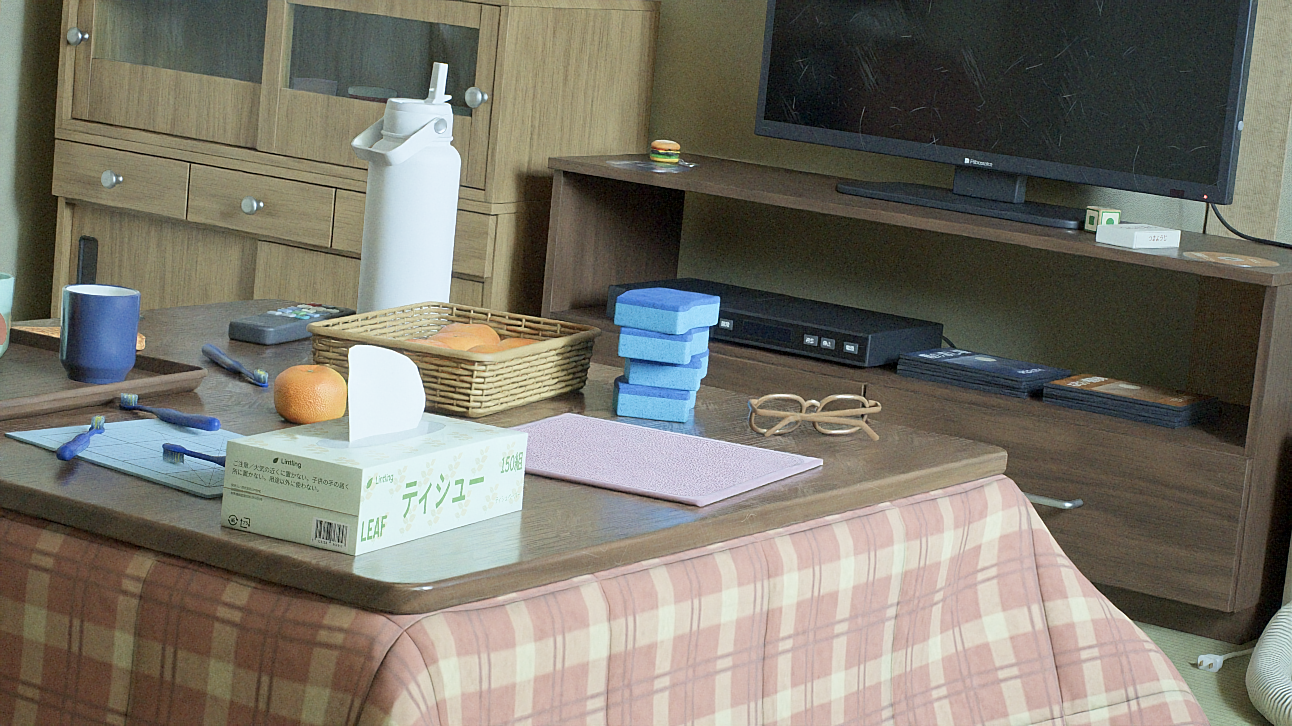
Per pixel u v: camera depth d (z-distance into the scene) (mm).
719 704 2314
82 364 2569
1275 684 3381
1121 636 2729
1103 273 4192
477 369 2596
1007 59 4027
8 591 2170
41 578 2151
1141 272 4160
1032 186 4243
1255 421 3678
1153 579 3753
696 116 4550
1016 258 4266
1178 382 4142
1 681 2180
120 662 2111
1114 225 3808
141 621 2097
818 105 4197
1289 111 4013
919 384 3938
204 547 2077
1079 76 3969
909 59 4110
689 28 4544
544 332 2828
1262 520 3738
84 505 2141
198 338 2890
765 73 4242
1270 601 3822
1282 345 3694
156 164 4642
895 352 4053
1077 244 3774
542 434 2547
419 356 2617
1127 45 3927
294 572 2033
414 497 2116
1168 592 3743
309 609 2024
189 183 4614
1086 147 3972
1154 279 4150
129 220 4733
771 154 4481
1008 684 2668
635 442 2552
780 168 4394
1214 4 3855
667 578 2238
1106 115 3952
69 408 2466
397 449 2125
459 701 2014
